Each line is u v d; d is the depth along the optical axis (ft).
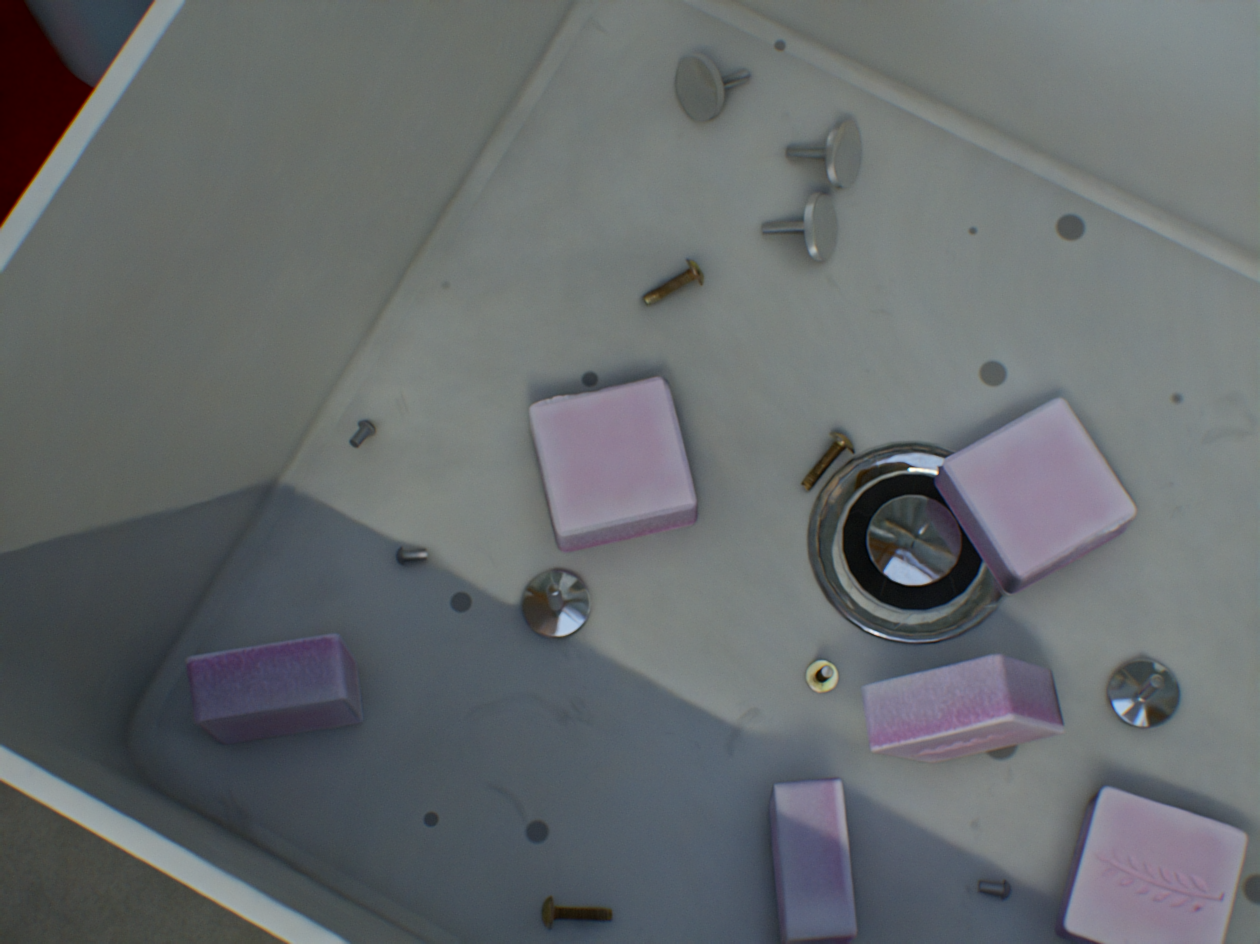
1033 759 3.128
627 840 3.101
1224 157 3.134
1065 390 3.277
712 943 3.062
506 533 3.223
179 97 2.421
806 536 3.218
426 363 3.295
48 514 2.606
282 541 3.222
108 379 2.583
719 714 3.148
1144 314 3.308
